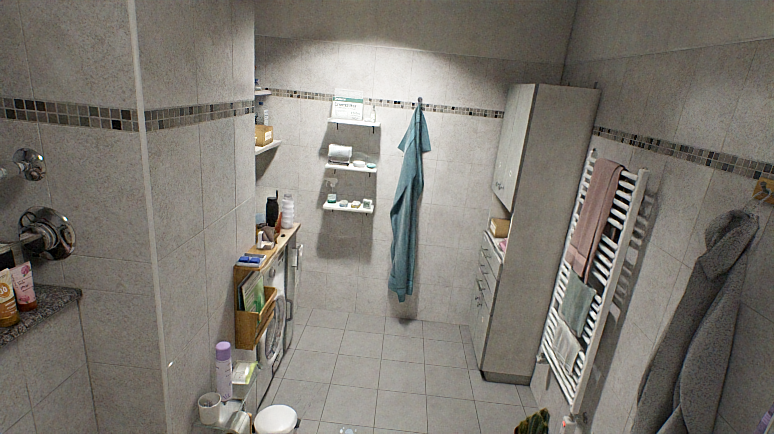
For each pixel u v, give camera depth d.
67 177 1.008
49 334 1.034
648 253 1.633
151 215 1.031
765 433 0.726
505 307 2.588
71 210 1.034
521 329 2.629
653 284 1.582
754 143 1.193
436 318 3.399
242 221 1.643
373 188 3.089
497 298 2.572
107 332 1.142
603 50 2.229
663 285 1.523
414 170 2.934
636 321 1.664
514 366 2.717
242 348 1.707
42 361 1.021
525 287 2.538
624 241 1.687
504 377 2.748
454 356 2.991
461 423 2.397
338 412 2.389
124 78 0.927
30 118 0.968
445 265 3.248
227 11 1.322
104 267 1.079
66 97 0.947
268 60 2.850
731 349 1.197
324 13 2.748
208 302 1.410
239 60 1.453
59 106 0.955
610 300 1.771
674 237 1.491
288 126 2.982
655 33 1.762
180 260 1.194
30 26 0.904
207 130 1.273
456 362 2.928
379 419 2.368
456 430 2.344
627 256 1.776
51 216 1.032
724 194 1.283
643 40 1.849
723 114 1.322
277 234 2.313
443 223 3.143
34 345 0.993
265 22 2.785
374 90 2.872
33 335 0.987
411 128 2.875
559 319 2.194
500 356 2.699
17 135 0.982
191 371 1.338
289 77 2.876
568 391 2.193
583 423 1.999
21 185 1.021
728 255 1.122
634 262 1.721
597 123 2.187
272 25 2.788
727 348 1.135
